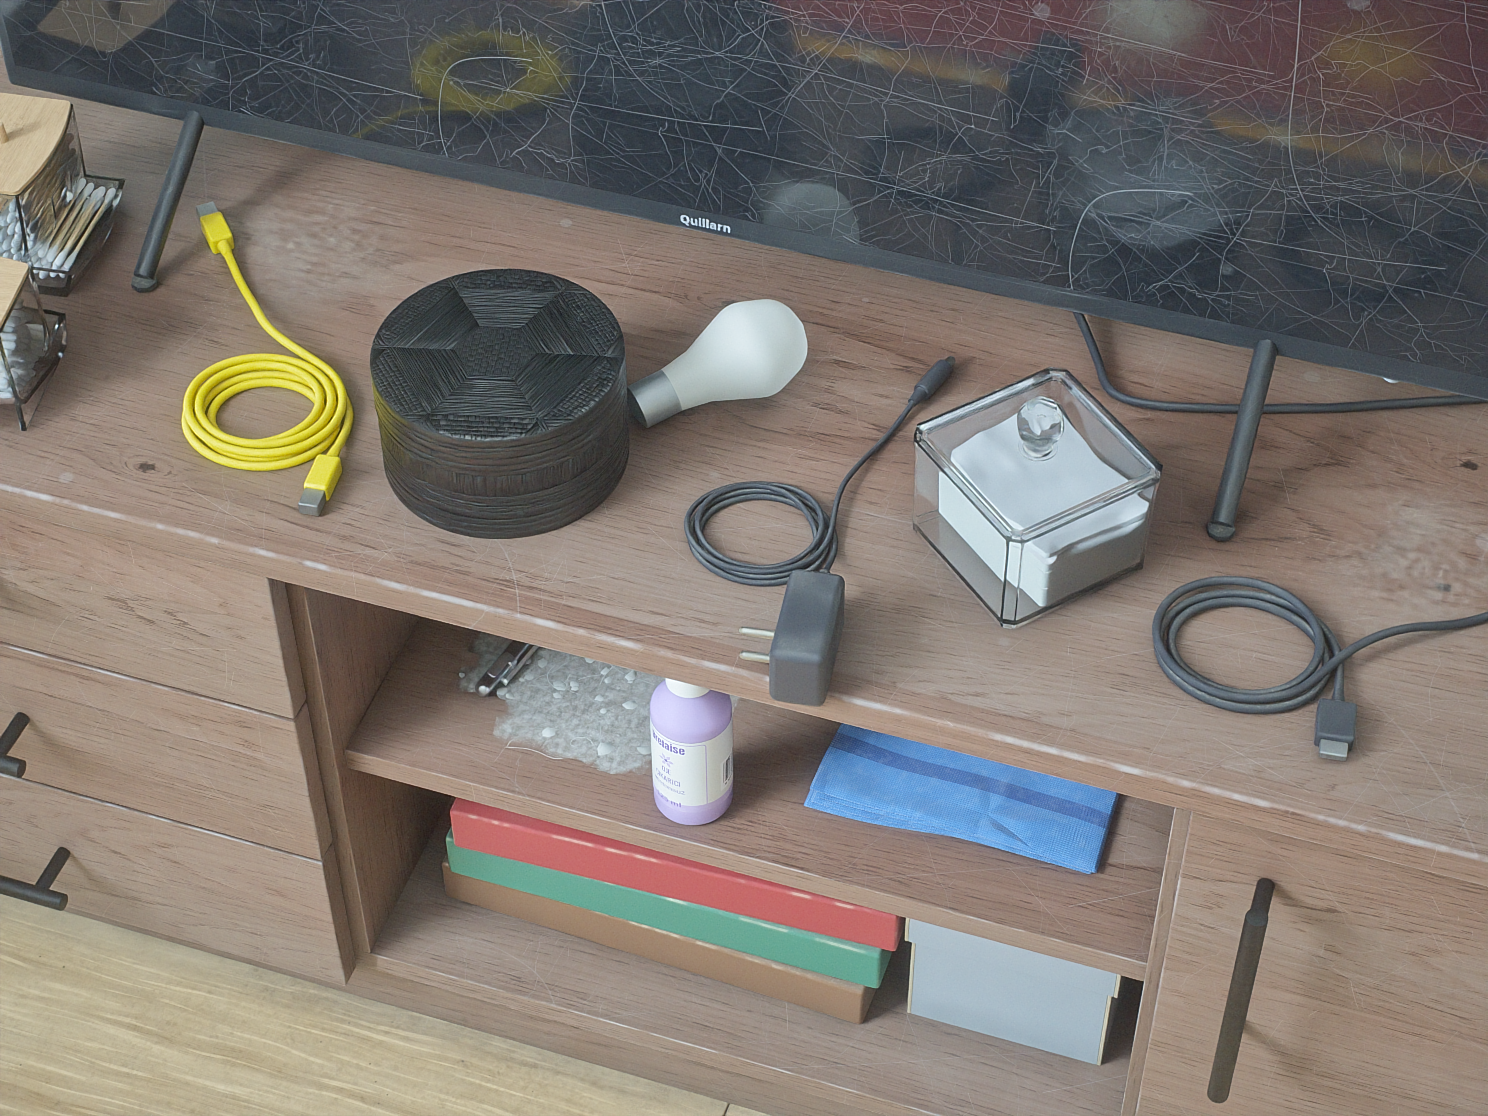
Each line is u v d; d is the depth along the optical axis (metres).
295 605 1.581
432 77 1.580
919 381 1.579
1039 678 1.436
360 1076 1.854
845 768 1.668
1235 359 1.604
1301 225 1.453
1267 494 1.528
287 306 1.641
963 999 1.763
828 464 1.546
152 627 1.608
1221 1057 1.487
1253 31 1.378
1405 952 1.443
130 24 1.628
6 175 1.605
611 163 1.581
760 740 1.694
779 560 1.495
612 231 1.687
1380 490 1.529
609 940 1.824
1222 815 1.394
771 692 1.419
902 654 1.448
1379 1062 1.517
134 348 1.616
